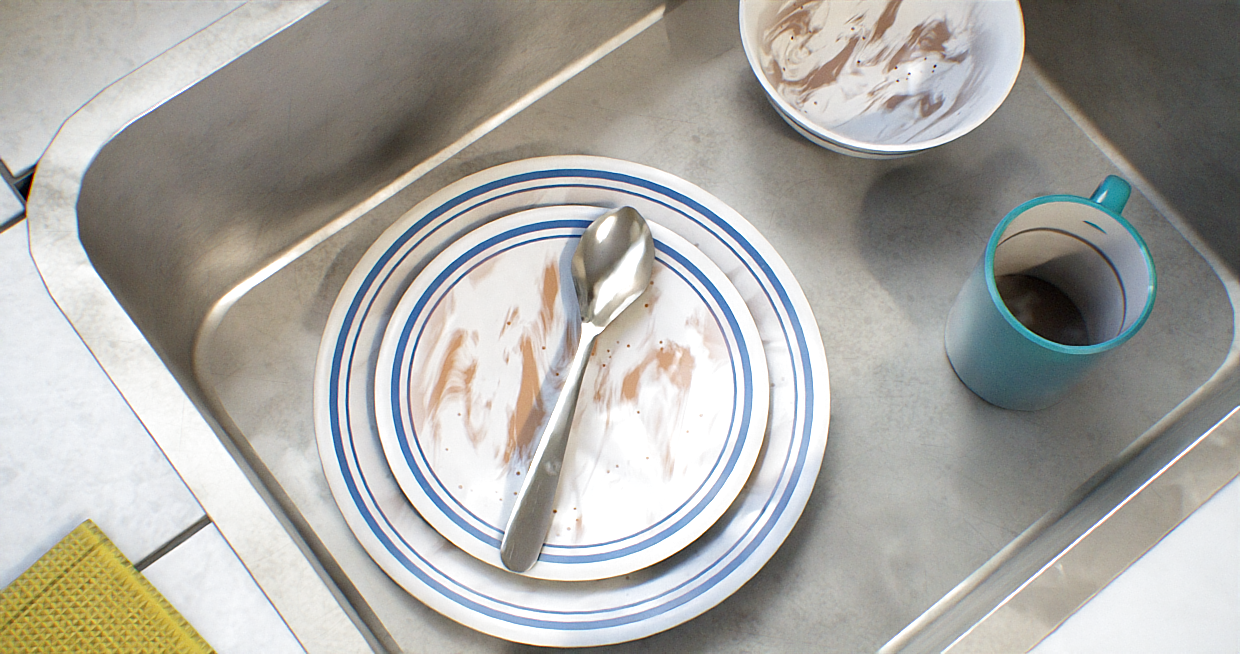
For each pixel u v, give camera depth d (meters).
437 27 0.792
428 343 0.820
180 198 0.760
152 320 0.770
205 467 0.644
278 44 0.720
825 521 0.824
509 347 0.828
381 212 0.869
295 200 0.826
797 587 0.812
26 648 0.611
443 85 0.835
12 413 0.649
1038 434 0.846
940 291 0.871
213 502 0.639
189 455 0.645
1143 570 0.652
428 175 0.878
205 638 0.623
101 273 0.687
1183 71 0.830
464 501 0.794
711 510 0.792
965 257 0.879
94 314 0.663
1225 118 0.825
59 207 0.678
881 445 0.840
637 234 0.836
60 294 0.665
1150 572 0.652
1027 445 0.844
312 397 0.832
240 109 0.738
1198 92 0.830
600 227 0.835
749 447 0.803
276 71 0.734
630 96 0.901
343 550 0.806
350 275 0.833
